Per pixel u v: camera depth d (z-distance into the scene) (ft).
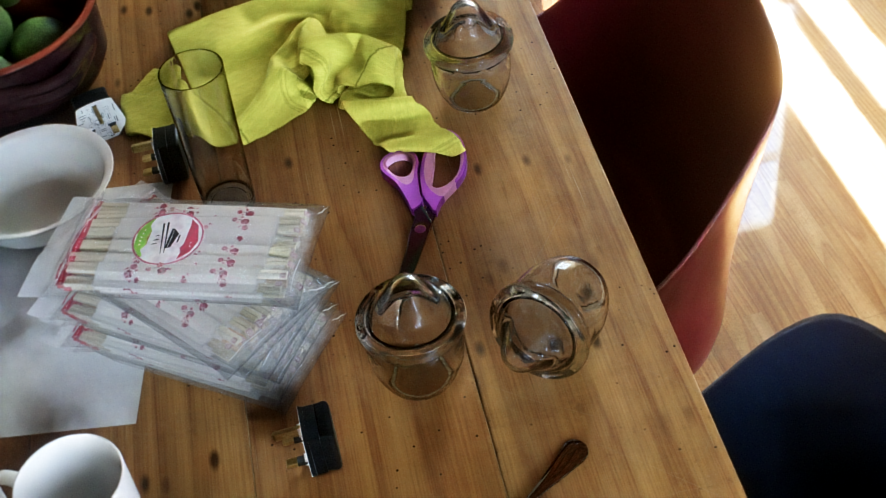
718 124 4.732
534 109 4.273
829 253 7.069
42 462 3.108
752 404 3.717
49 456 3.116
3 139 4.216
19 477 3.049
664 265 5.110
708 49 4.795
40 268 3.995
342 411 3.481
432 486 3.281
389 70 4.368
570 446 3.305
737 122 4.529
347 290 3.791
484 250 3.844
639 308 3.620
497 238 3.873
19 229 4.088
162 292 3.417
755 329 6.755
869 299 6.812
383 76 4.337
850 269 6.972
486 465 3.308
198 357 3.461
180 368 3.568
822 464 3.655
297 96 4.426
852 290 6.868
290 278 3.418
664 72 5.187
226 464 3.400
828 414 3.562
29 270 3.994
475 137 4.207
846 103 7.911
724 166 4.675
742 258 7.113
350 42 4.449
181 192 4.176
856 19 8.475
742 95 4.475
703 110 4.885
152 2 4.966
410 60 4.532
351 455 3.376
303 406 3.307
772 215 7.317
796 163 7.591
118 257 3.471
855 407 3.469
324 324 3.708
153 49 4.748
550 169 4.061
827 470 3.648
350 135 4.283
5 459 3.492
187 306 3.387
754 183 7.512
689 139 5.049
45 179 4.244
